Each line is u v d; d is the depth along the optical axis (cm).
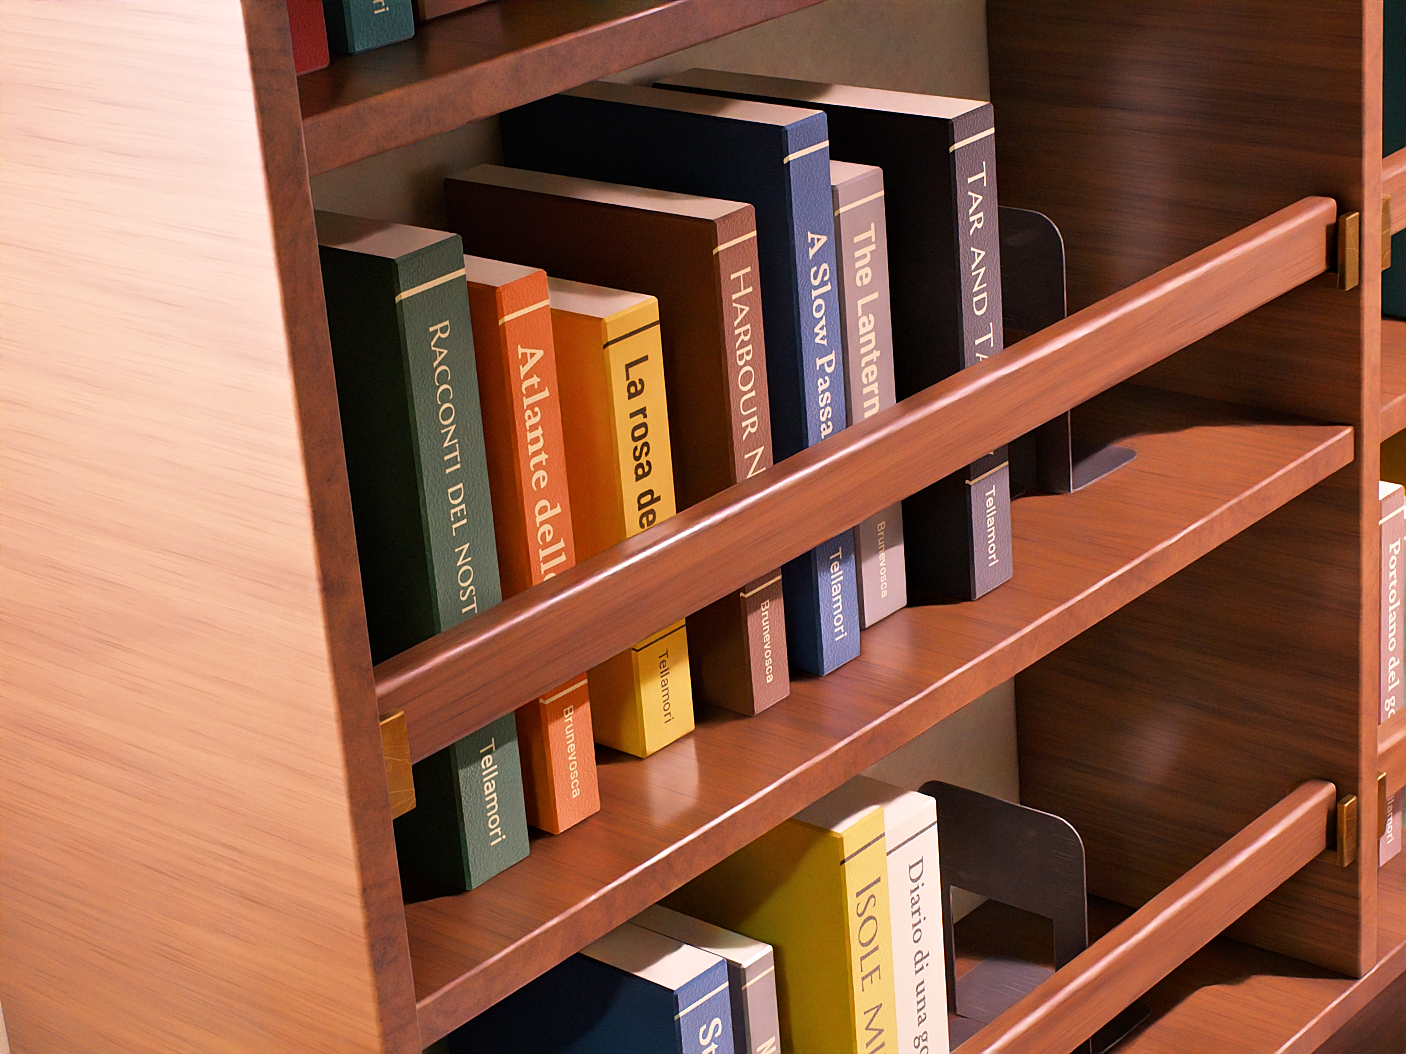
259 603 93.9
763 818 111.7
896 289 122.9
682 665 115.2
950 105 120.3
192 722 98.6
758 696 117.2
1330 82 136.1
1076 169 147.1
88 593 100.1
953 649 121.7
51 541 100.6
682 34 100.0
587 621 103.0
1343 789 148.8
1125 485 136.7
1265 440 140.5
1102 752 158.5
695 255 110.9
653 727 114.5
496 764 105.7
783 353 115.6
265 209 87.3
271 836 97.7
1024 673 160.3
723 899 128.4
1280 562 146.8
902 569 125.2
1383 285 154.9
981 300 122.1
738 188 114.3
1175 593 151.7
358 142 89.9
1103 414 145.5
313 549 91.2
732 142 113.7
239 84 86.1
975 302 121.8
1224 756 153.1
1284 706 149.5
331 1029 99.2
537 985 123.6
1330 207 137.0
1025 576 128.0
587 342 108.9
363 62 94.5
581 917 104.7
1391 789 153.1
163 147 89.5
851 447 112.8
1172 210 144.1
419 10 98.8
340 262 99.0
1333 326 140.3
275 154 86.9
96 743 102.9
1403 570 157.8
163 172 89.9
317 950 98.2
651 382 110.7
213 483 93.4
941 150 119.0
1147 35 141.8
